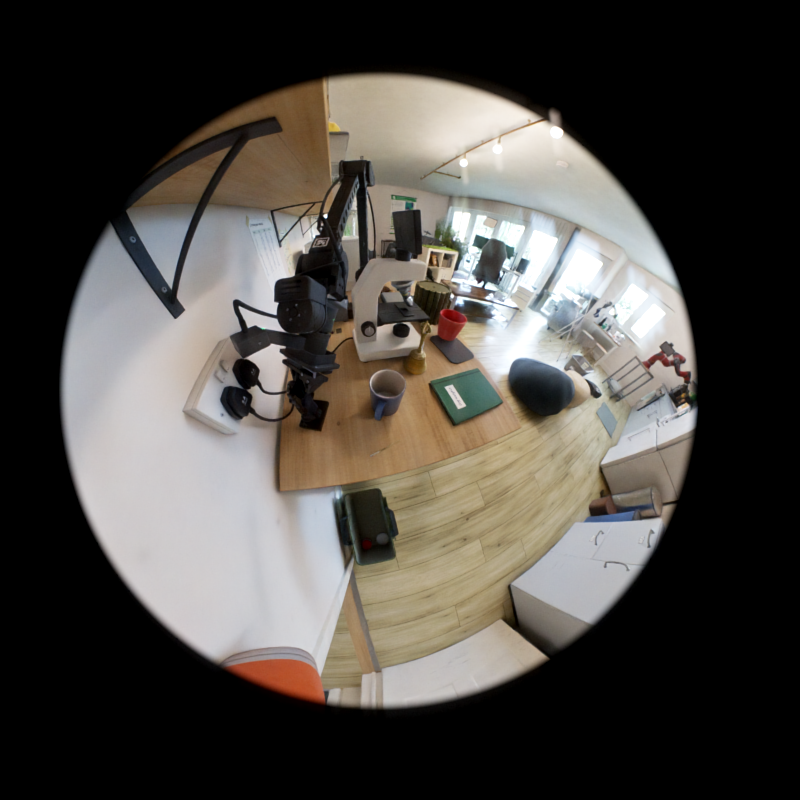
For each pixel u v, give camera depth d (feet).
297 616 0.454
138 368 0.217
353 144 2.591
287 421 1.226
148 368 0.256
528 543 1.986
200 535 0.293
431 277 9.822
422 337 1.295
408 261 1.017
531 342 6.522
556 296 6.753
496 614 1.150
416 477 3.115
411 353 1.475
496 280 7.905
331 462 1.062
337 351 1.721
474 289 6.226
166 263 0.249
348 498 2.473
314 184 0.574
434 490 2.944
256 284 1.018
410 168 4.784
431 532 2.442
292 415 1.260
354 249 2.085
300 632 0.369
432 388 1.455
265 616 0.294
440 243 8.611
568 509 2.197
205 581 0.196
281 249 1.472
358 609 1.501
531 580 1.240
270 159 0.203
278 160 0.225
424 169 4.670
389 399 1.029
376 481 3.062
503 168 2.452
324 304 0.670
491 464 3.206
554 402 3.142
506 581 1.581
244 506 0.602
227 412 0.584
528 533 2.125
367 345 1.567
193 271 0.400
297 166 0.307
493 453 3.362
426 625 1.253
